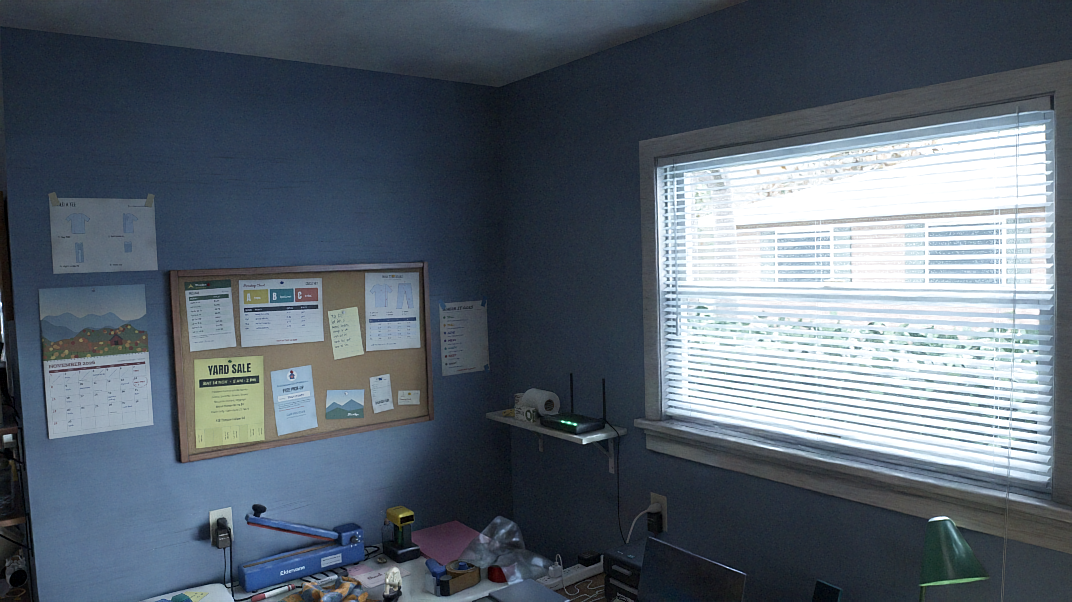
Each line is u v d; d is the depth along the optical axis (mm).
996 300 1614
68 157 2105
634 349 2465
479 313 2965
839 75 1831
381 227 2704
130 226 2208
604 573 2351
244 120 2402
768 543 2080
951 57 1614
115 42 2168
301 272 2518
